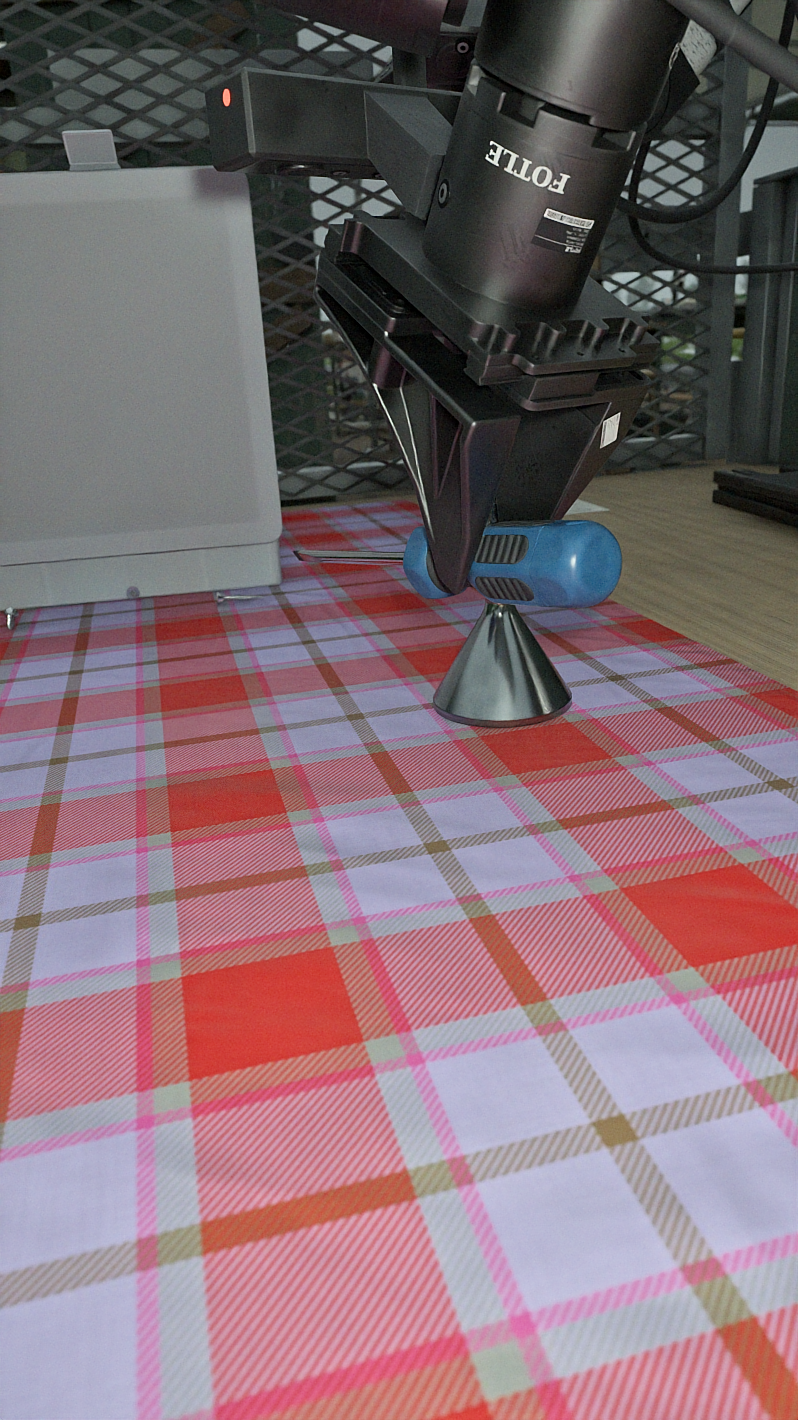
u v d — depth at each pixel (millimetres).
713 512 878
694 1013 234
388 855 316
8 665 548
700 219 1090
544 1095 211
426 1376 155
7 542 635
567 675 474
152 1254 180
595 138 285
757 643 507
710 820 325
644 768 367
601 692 449
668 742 389
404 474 1104
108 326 575
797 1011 232
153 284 567
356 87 336
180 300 574
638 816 331
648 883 290
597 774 365
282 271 997
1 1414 154
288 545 845
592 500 983
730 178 603
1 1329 167
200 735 428
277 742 414
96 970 265
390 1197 188
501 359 295
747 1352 156
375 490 1102
